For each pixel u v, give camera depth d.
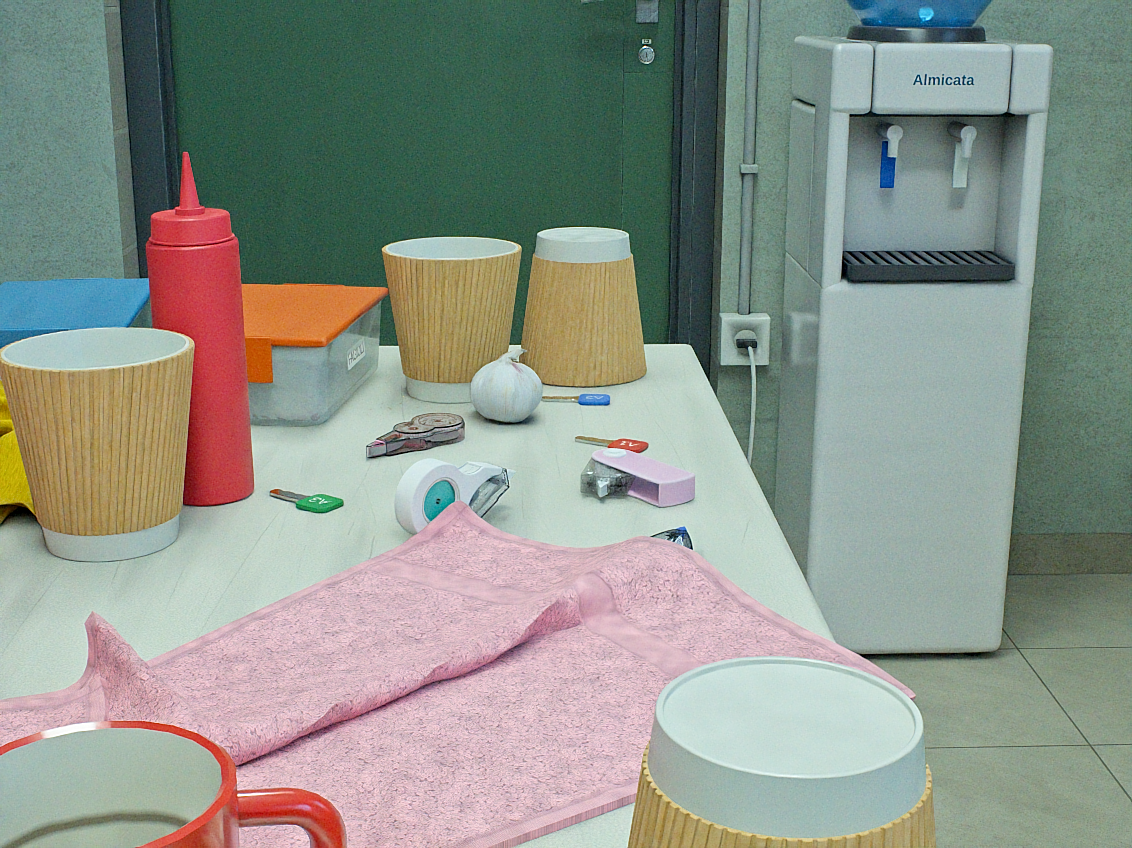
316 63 2.668
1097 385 2.711
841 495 2.351
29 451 0.809
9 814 0.437
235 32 2.649
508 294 1.128
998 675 2.391
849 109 2.188
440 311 1.106
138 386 0.794
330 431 1.065
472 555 0.824
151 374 0.796
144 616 0.753
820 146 2.267
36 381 0.784
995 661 2.441
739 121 2.561
